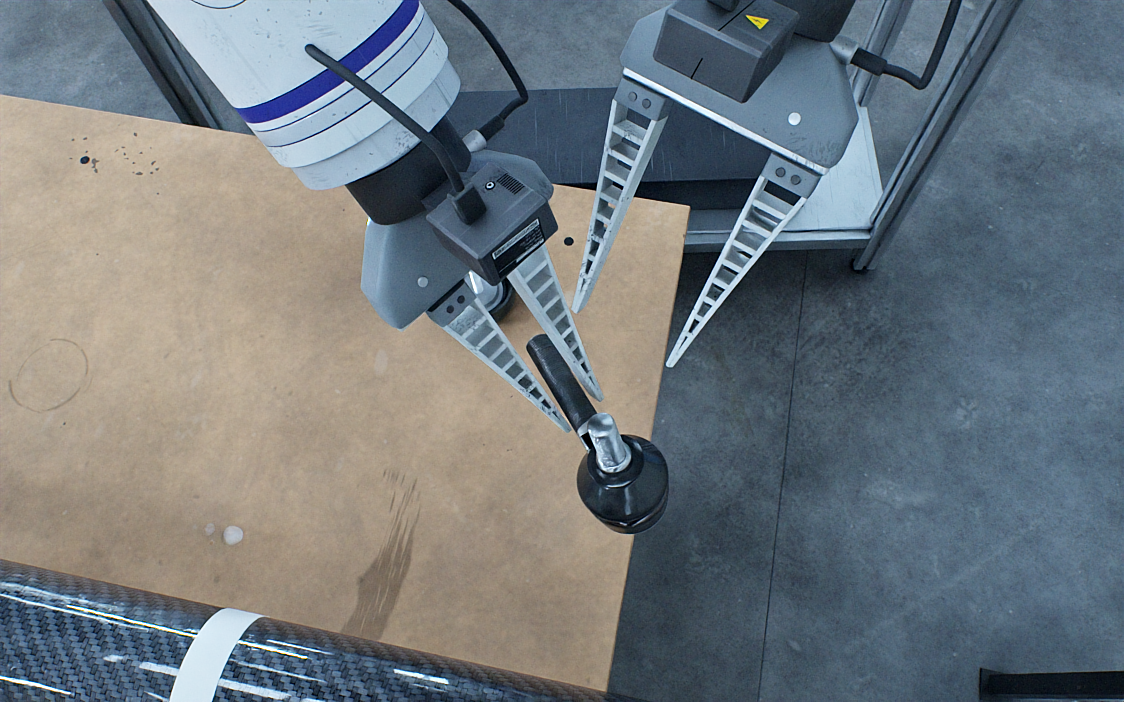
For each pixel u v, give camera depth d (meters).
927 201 1.851
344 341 0.744
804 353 1.722
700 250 1.691
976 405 1.671
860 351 1.721
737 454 1.645
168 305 0.762
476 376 0.729
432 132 0.439
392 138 0.411
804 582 1.550
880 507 1.599
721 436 1.659
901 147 1.906
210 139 0.830
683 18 0.343
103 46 2.071
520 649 0.644
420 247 0.468
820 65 0.408
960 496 1.604
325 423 0.716
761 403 1.683
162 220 0.796
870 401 1.680
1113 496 1.597
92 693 0.518
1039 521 1.582
